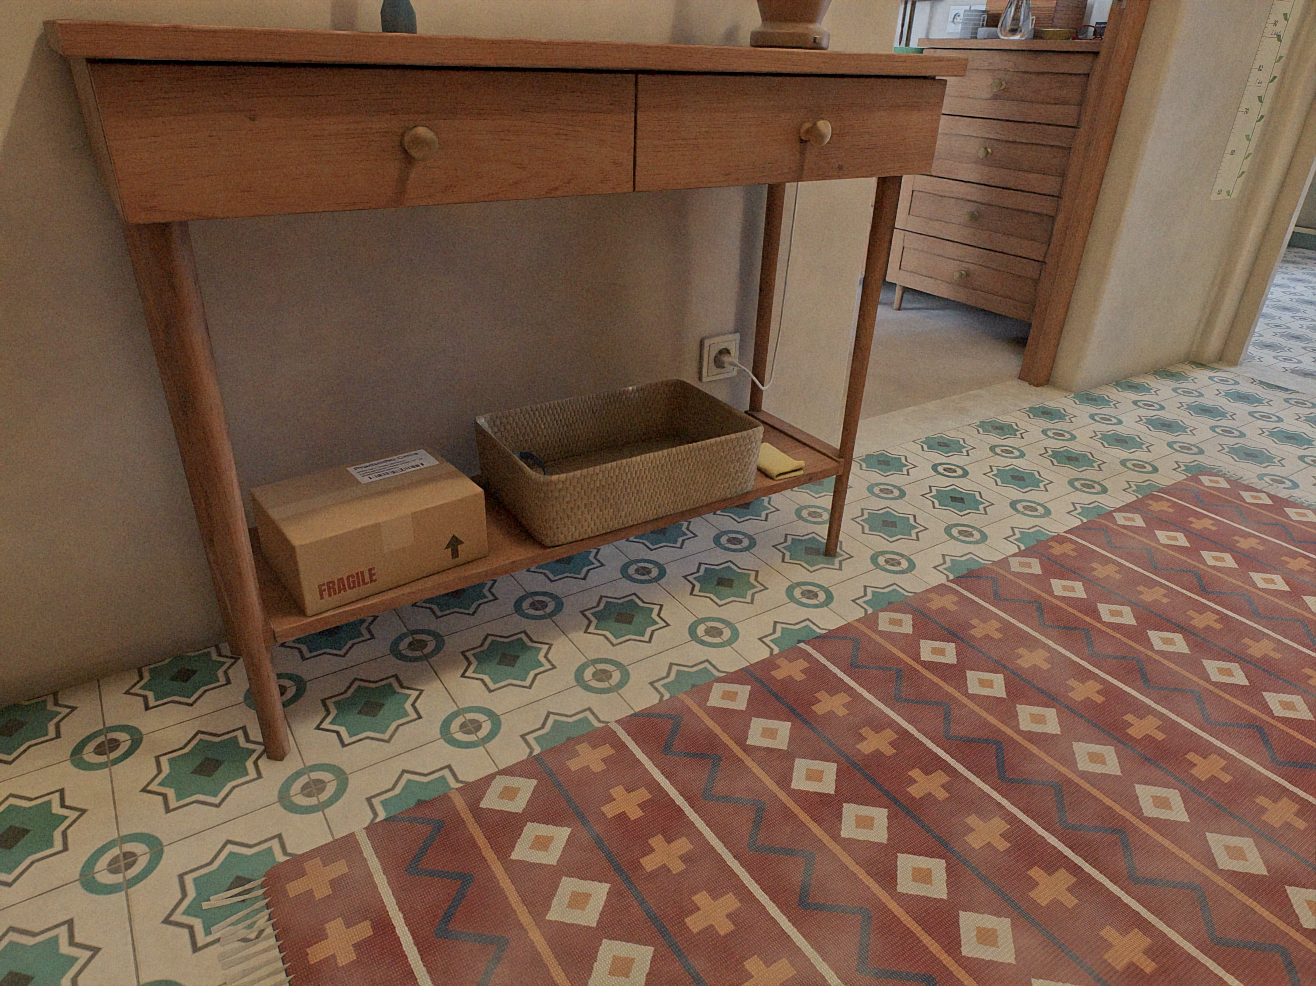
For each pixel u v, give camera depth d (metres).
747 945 0.850
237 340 1.094
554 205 1.258
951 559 1.528
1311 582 1.490
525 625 1.313
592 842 0.953
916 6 3.118
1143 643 1.316
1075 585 1.457
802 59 0.988
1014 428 2.082
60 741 1.069
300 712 1.128
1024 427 2.090
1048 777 1.063
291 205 0.768
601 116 0.897
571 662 1.238
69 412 1.023
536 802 1.001
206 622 1.225
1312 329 2.974
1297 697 1.215
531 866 0.923
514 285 1.275
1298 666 1.278
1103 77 2.029
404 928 0.854
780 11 1.152
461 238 1.201
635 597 1.390
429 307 1.217
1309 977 0.841
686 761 1.067
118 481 1.084
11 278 0.940
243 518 0.912
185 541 1.162
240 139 0.726
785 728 1.125
